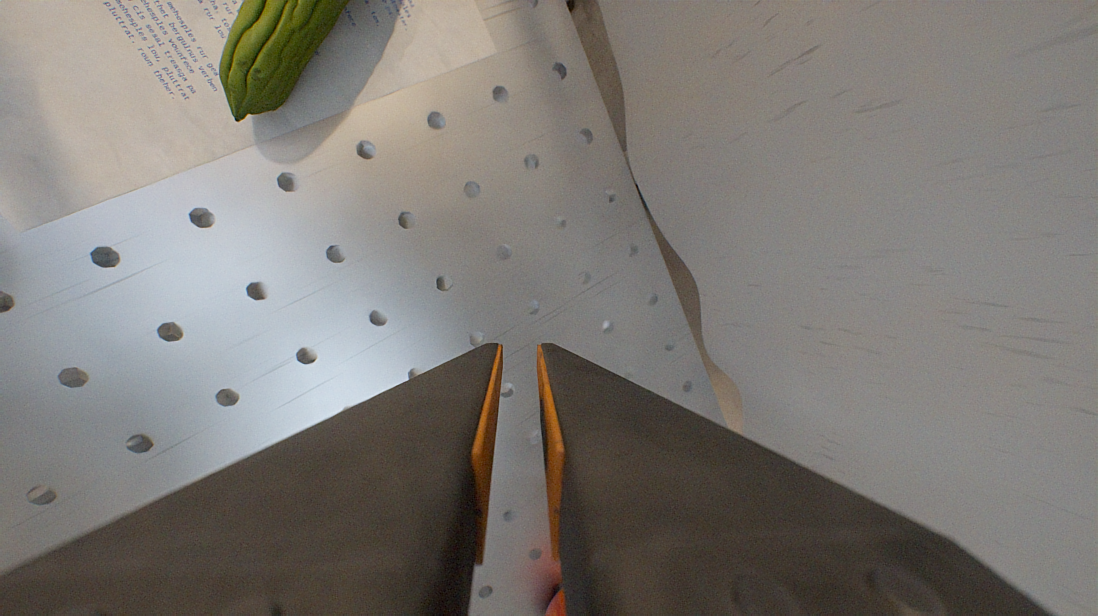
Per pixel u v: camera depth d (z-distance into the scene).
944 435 0.199
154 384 0.216
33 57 0.182
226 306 0.222
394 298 0.254
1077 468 0.155
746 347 0.305
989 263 0.153
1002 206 0.135
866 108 0.151
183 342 0.218
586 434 0.054
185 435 0.224
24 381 0.197
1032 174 0.124
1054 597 0.197
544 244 0.286
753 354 0.300
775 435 0.351
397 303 0.255
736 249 0.265
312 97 0.222
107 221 0.199
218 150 0.211
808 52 0.161
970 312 0.170
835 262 0.210
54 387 0.201
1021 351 0.159
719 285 0.315
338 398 0.251
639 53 0.261
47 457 0.204
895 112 0.144
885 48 0.138
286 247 0.229
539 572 0.327
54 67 0.184
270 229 0.225
